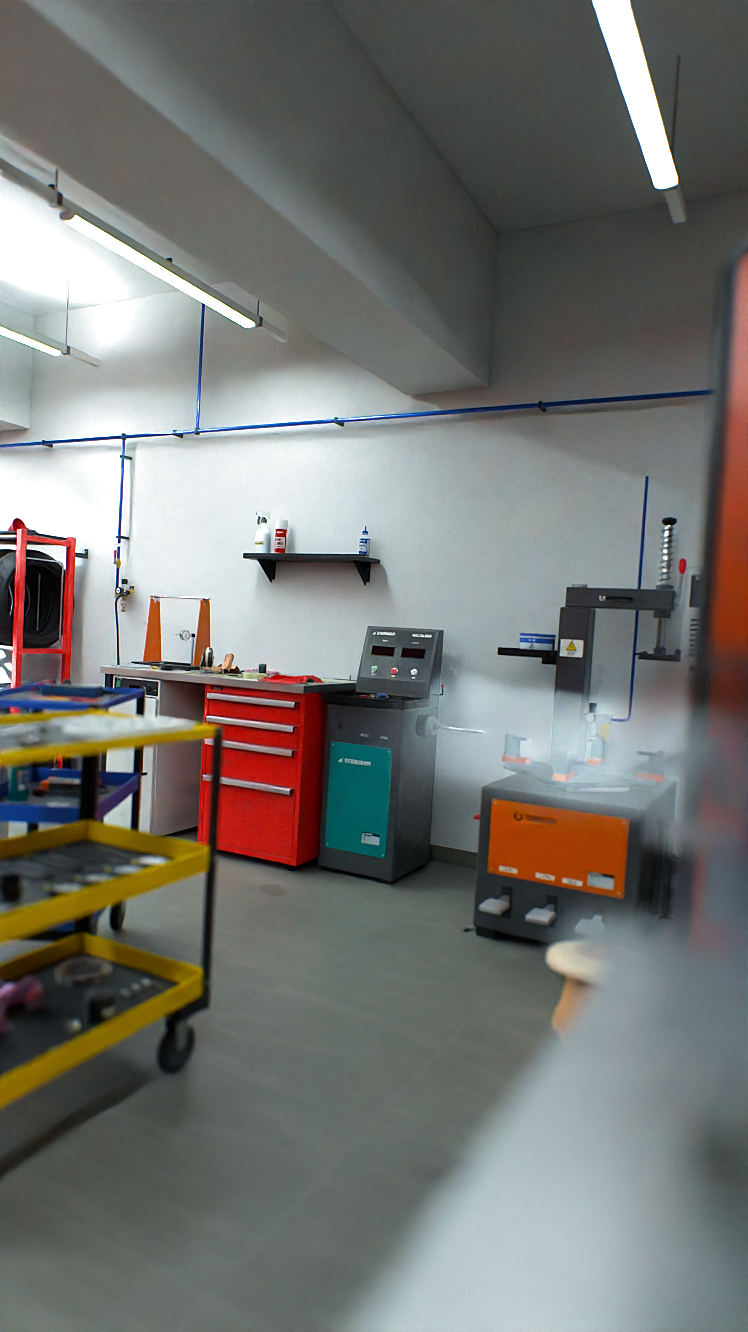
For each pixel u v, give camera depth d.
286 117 2.465
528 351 3.985
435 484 4.218
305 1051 2.258
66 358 5.422
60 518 5.465
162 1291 1.424
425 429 4.241
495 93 3.009
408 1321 0.357
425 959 2.946
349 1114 1.977
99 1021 1.915
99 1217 1.591
